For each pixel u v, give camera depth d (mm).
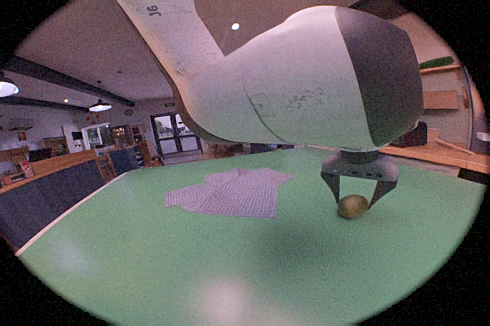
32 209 576
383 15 326
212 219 313
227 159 949
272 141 90
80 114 4009
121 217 317
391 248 117
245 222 291
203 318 65
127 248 198
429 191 202
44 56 638
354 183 382
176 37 83
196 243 229
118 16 592
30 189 637
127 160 3046
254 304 89
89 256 148
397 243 120
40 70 799
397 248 110
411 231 127
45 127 2503
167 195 454
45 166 885
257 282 129
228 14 860
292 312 66
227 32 1195
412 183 273
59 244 150
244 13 843
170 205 387
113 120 4425
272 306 82
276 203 353
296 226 251
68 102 2806
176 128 5030
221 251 205
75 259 126
